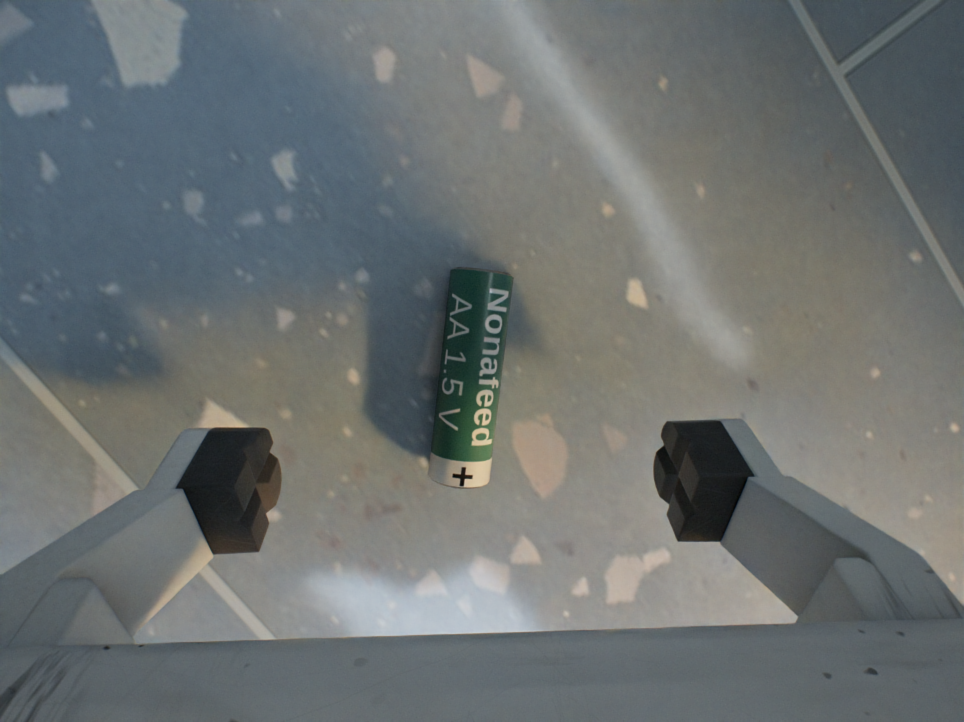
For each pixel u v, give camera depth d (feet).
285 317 0.408
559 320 0.431
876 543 0.254
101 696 0.171
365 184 0.404
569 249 0.426
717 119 0.428
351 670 0.180
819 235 0.447
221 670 0.180
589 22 0.409
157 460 0.409
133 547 0.266
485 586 0.449
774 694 0.174
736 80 0.426
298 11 0.387
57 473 0.403
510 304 0.397
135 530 0.264
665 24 0.415
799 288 0.450
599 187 0.423
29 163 0.378
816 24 0.428
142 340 0.399
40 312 0.390
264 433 0.330
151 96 0.382
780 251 0.445
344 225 0.406
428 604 0.445
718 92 0.425
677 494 0.329
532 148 0.415
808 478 0.470
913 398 0.473
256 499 0.321
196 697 0.171
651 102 0.421
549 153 0.416
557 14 0.406
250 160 0.394
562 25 0.407
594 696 0.173
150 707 0.169
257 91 0.389
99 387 0.399
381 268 0.412
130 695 0.172
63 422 0.399
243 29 0.384
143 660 0.183
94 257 0.390
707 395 0.452
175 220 0.393
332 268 0.408
